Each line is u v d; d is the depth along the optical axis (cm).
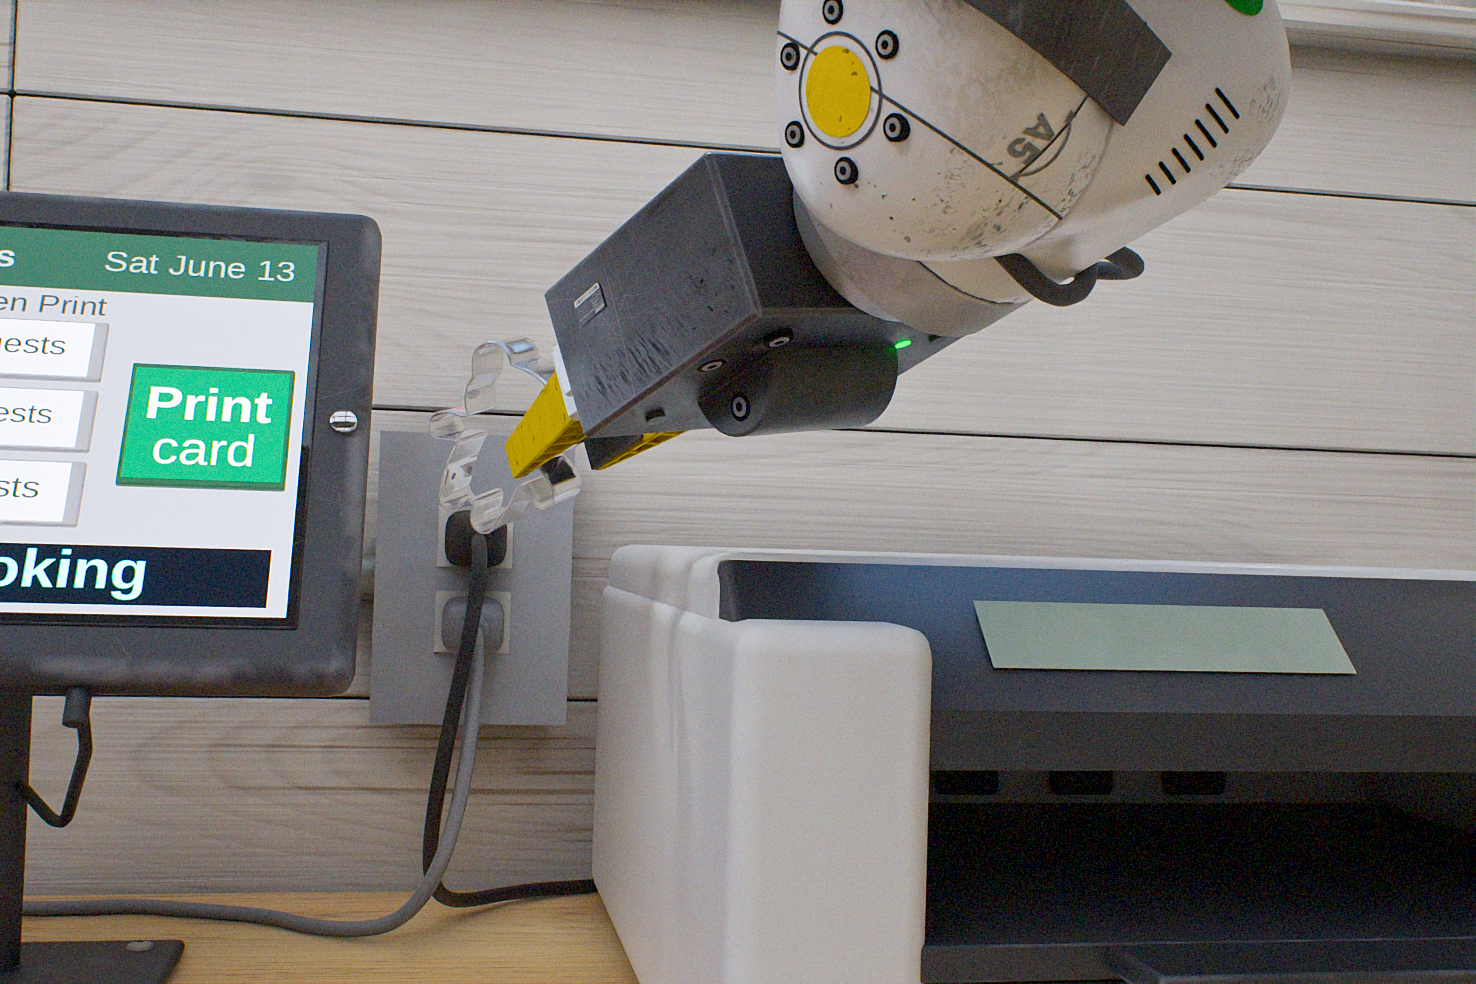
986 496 83.6
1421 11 85.8
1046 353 84.4
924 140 31.8
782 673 41.8
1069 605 46.8
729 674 42.5
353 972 62.2
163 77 76.5
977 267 38.7
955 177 32.1
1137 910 47.5
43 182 75.3
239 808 76.1
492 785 78.4
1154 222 37.9
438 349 78.5
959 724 43.1
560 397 50.2
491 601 72.4
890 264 39.4
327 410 58.1
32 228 59.5
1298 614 48.0
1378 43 86.9
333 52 78.0
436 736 78.0
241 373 57.8
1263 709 44.9
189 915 69.9
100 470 55.2
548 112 79.9
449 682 73.6
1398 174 88.6
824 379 45.0
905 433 83.0
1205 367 86.1
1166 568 49.4
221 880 75.9
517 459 54.5
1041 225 34.1
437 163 78.8
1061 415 84.5
